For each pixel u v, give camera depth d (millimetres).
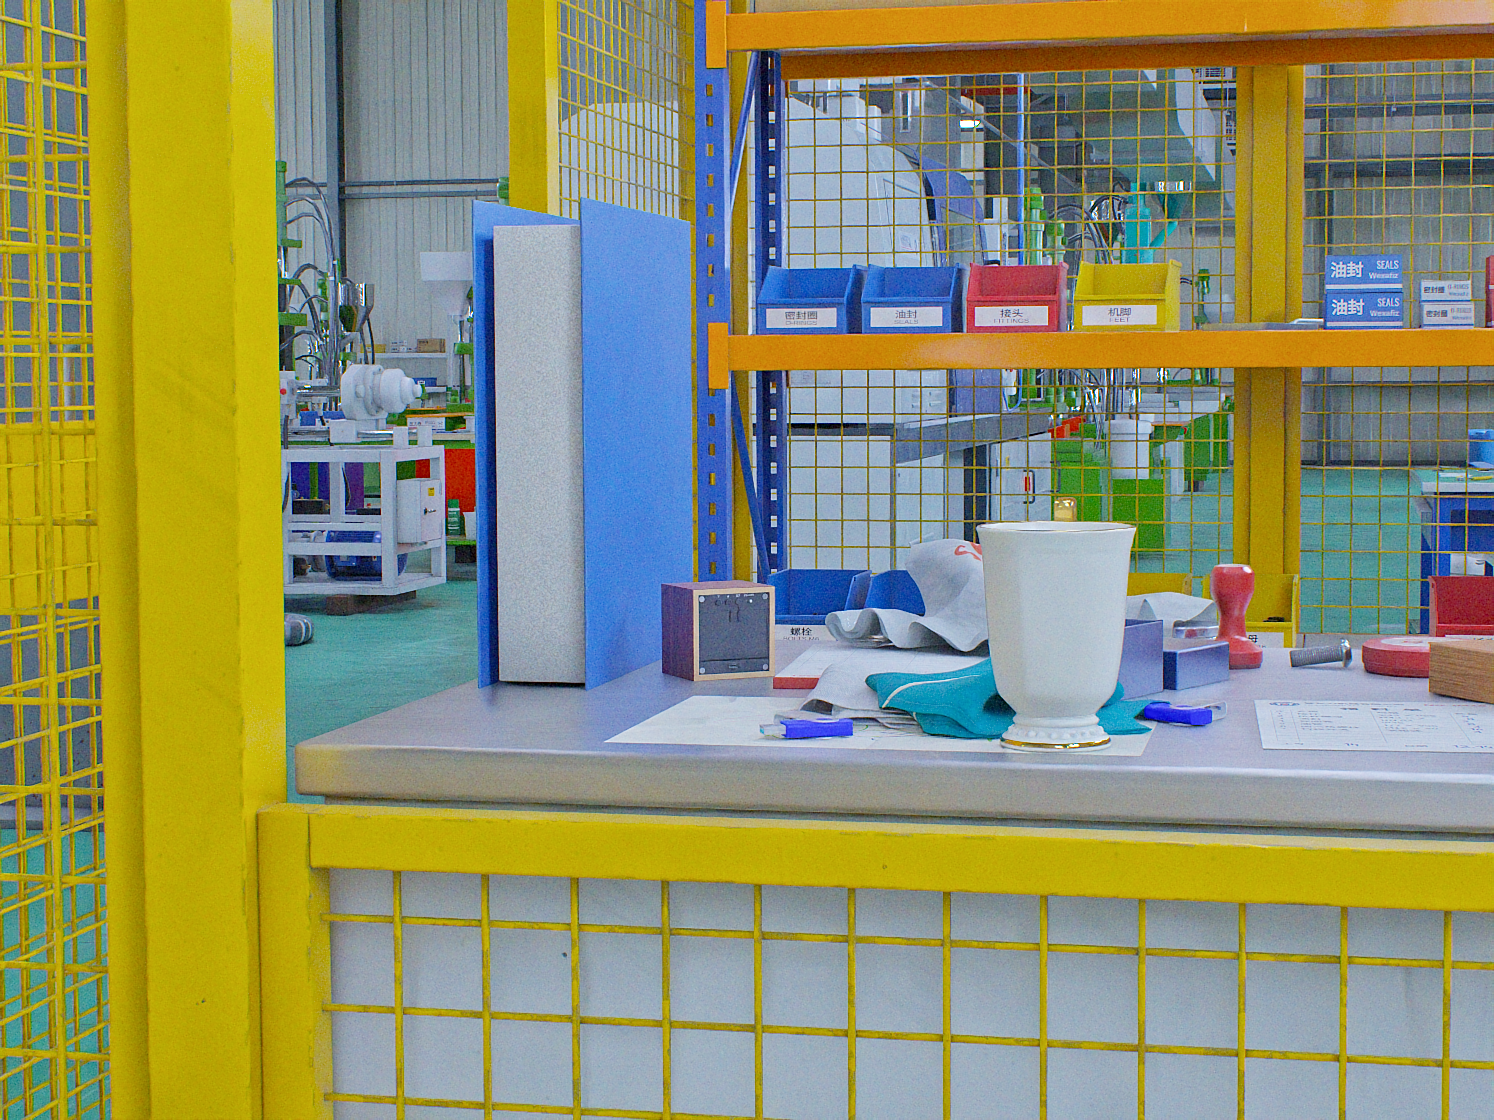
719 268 4365
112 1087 1441
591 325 1688
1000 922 1398
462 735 1486
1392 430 30795
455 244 33165
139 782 1425
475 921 1404
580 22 11626
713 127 4350
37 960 5166
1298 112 4660
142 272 1388
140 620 1402
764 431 4876
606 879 1445
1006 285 4542
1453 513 7795
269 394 1423
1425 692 1656
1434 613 4247
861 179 6983
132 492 1414
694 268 4845
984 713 1487
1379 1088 1360
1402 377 30728
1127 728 1474
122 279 1407
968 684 1476
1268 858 1294
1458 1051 1350
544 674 1705
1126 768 1358
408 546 12739
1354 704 1593
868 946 1415
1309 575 14555
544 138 3847
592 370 1692
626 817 1385
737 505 4936
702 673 1740
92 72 1402
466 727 1519
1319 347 4164
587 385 1681
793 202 7028
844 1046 1422
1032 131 31293
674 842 1361
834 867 1343
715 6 4332
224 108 1371
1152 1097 1387
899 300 4340
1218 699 1627
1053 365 4259
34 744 6843
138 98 1381
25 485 2521
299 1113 1418
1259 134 4663
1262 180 4668
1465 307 4151
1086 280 4414
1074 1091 1396
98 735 6801
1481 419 30565
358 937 1480
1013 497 9546
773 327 4394
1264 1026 1371
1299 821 1340
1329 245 4676
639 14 11631
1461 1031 1349
